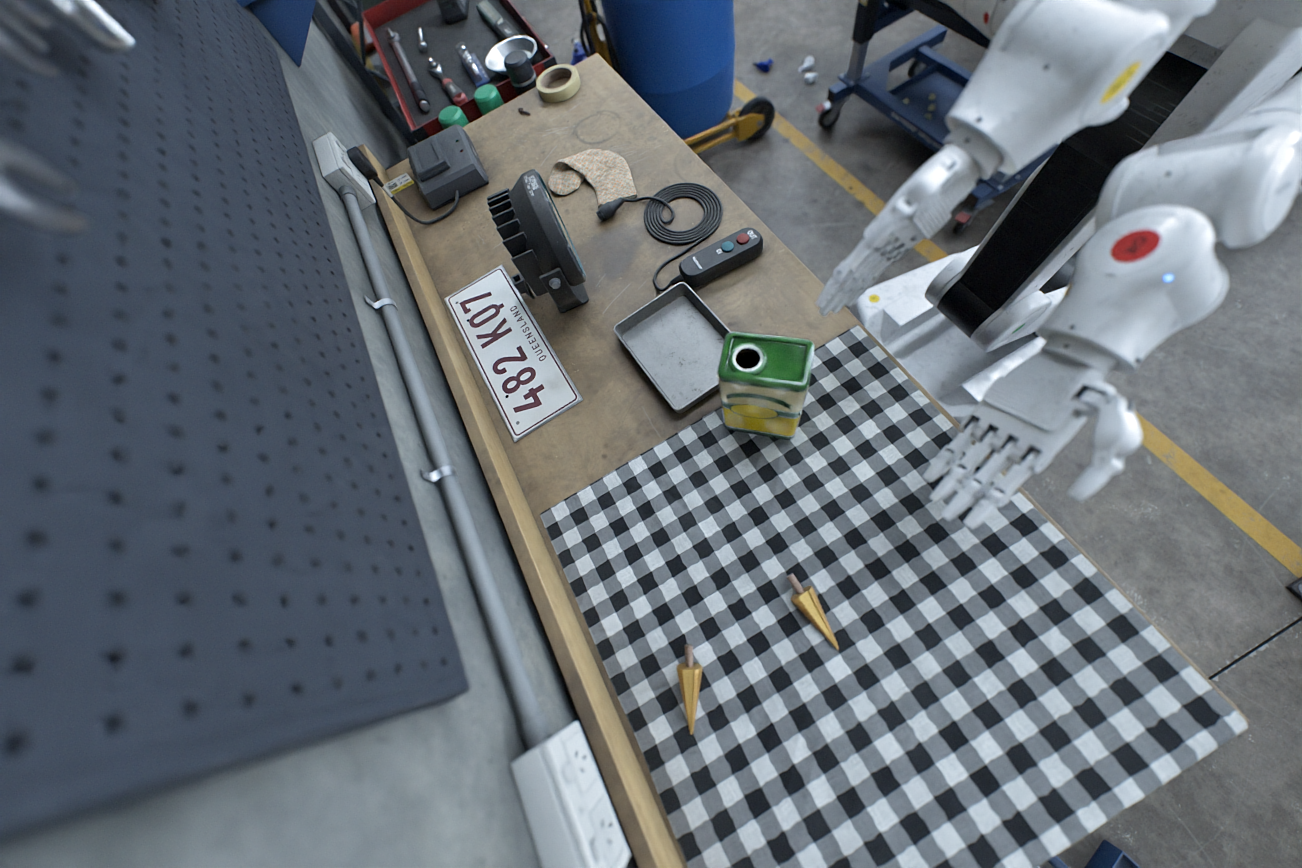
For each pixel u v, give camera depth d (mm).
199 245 389
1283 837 1031
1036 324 1089
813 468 645
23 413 194
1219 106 557
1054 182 774
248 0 841
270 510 281
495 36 1357
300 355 397
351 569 316
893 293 1306
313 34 1390
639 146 967
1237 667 1153
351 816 247
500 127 1082
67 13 299
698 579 617
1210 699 478
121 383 262
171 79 453
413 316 799
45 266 237
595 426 735
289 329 403
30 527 177
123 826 171
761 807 513
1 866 144
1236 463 1318
